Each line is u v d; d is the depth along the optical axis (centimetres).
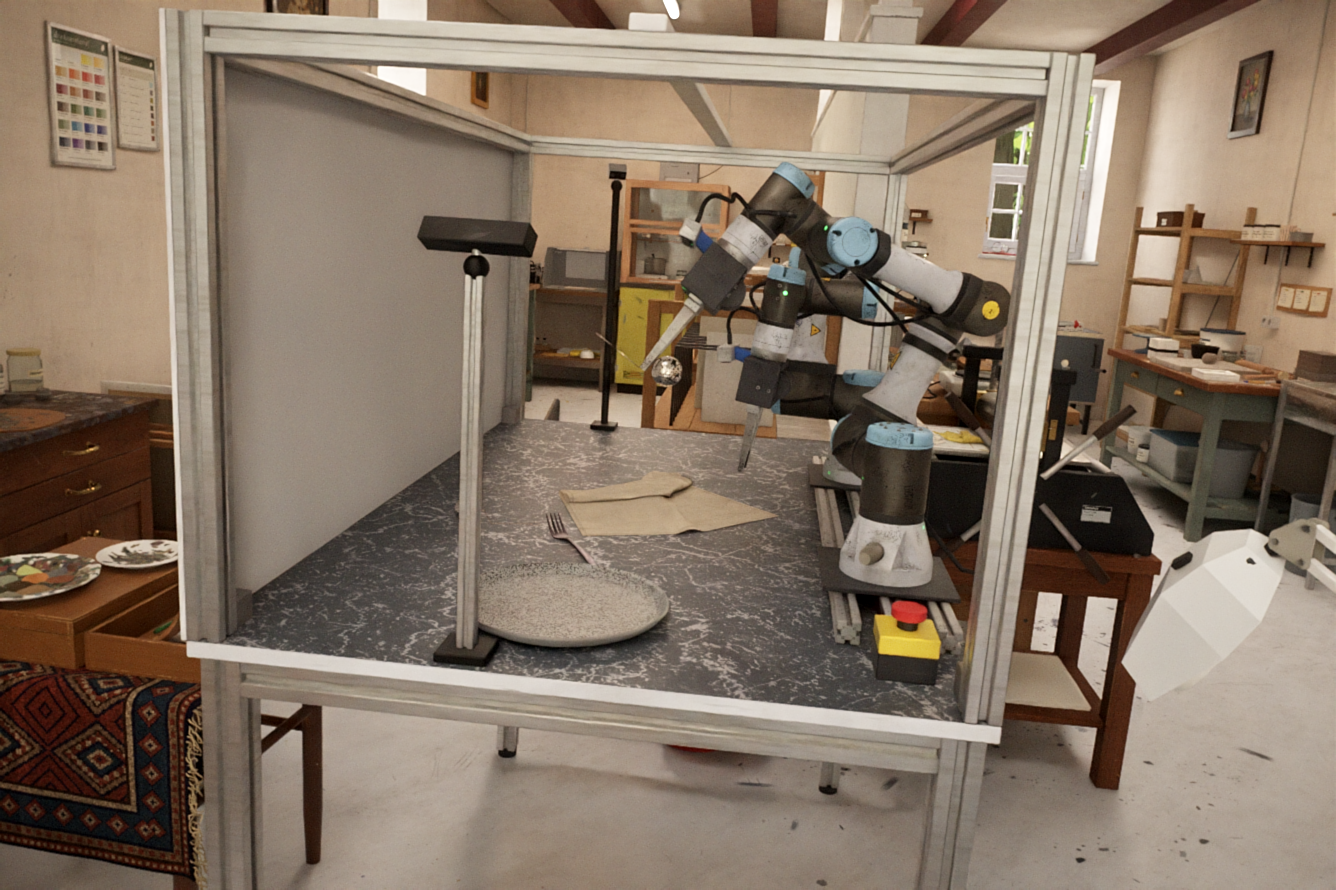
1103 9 659.4
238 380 122.9
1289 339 568.0
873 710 110.0
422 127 177.8
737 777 265.2
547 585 138.4
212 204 106.8
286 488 137.8
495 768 261.9
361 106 150.1
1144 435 613.2
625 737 113.9
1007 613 105.6
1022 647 333.7
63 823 172.3
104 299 346.6
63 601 178.6
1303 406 465.9
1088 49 788.7
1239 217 640.3
